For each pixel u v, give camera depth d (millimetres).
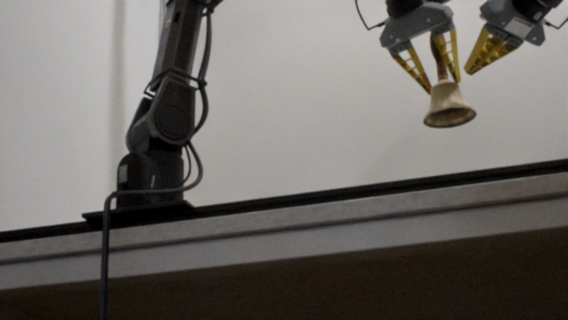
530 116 2109
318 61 2290
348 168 2191
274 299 1642
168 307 1676
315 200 1363
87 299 1632
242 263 1360
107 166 2109
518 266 1511
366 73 2247
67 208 1947
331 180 2194
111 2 2215
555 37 2146
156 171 1467
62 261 1438
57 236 1443
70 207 1958
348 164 2194
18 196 1803
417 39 2237
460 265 1502
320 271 1516
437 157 2141
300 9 2344
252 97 2310
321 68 2282
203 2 1596
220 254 1372
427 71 2207
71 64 2029
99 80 2124
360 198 1341
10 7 1854
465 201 1287
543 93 2116
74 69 2037
